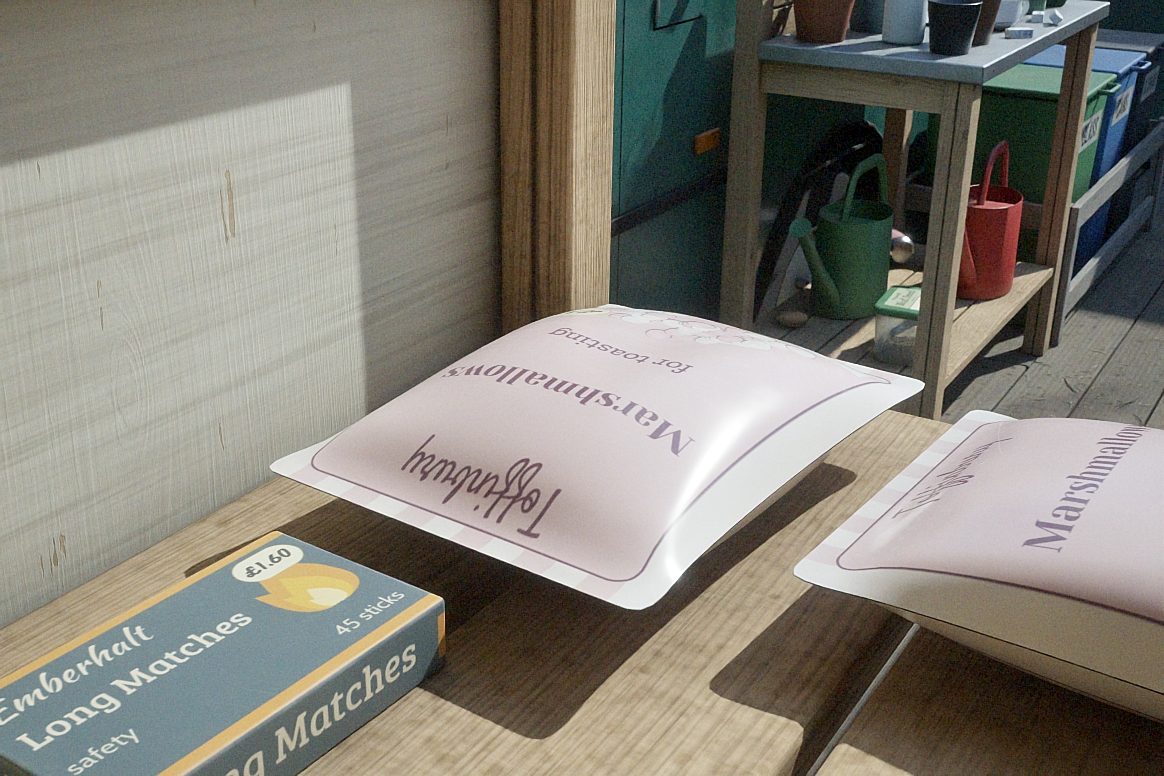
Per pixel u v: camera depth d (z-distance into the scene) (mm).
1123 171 3607
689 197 2521
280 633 358
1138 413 2952
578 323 475
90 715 325
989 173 2884
